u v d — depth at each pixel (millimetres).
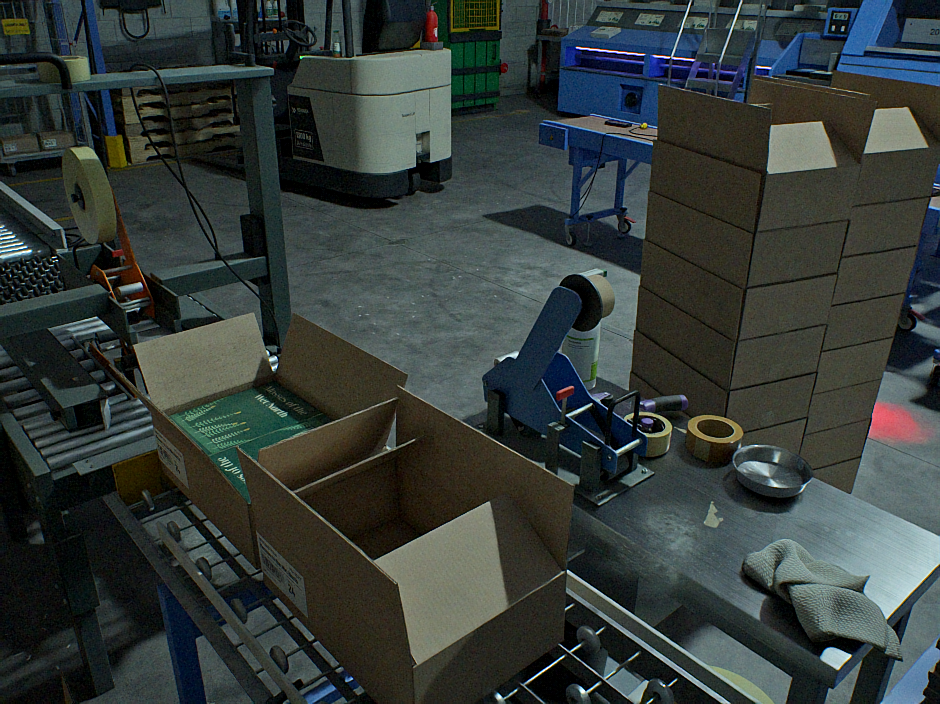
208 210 6389
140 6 8309
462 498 1440
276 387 1896
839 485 2738
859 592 1292
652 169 2349
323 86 6225
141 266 5212
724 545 1432
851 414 2607
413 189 6773
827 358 2446
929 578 1369
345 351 1752
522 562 1249
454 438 1420
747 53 7972
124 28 8290
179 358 1804
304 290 4858
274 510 1300
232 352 1876
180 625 1598
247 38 6640
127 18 8349
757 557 1352
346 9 5877
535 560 1259
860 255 2321
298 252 5489
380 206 6537
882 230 2315
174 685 2207
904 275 2427
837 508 1533
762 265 2060
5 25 6788
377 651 1162
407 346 4164
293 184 7154
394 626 1082
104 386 2223
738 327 2122
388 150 6224
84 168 2115
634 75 9337
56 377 2103
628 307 4663
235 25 9095
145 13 8445
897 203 2294
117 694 2178
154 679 2225
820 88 2236
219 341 1862
